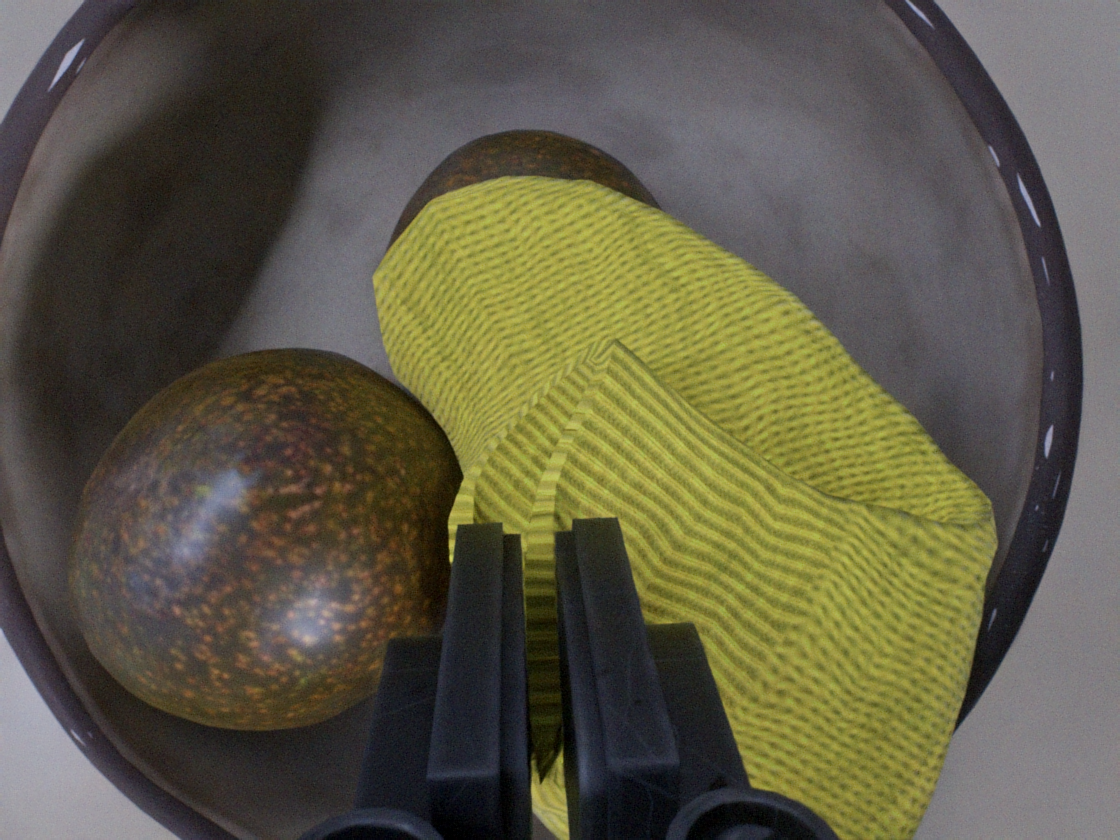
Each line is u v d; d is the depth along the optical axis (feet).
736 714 0.370
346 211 0.766
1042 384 0.534
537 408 0.389
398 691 0.260
